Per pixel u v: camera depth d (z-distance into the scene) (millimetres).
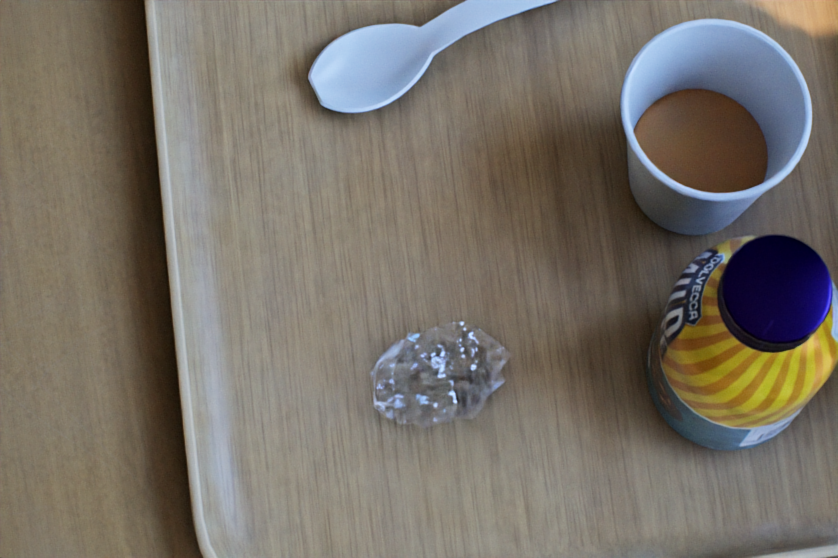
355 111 865
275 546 825
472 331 850
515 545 826
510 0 868
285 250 859
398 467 834
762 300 717
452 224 862
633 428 839
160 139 858
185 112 872
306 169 869
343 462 835
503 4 868
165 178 853
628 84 794
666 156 845
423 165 869
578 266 857
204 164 868
